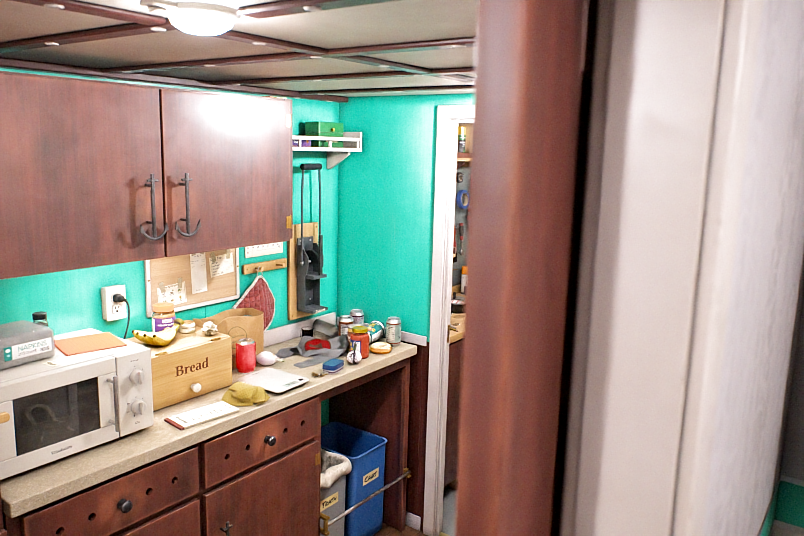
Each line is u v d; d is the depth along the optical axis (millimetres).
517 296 385
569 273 467
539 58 371
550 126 394
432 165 2830
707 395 411
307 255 2981
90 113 1805
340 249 3200
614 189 419
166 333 2265
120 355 1915
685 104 388
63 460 1823
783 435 1041
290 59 1651
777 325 789
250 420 2201
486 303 387
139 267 2362
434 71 1872
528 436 423
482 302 388
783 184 678
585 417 449
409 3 1025
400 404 3024
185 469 2022
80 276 2191
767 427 837
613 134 415
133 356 1943
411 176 2902
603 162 421
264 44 1398
